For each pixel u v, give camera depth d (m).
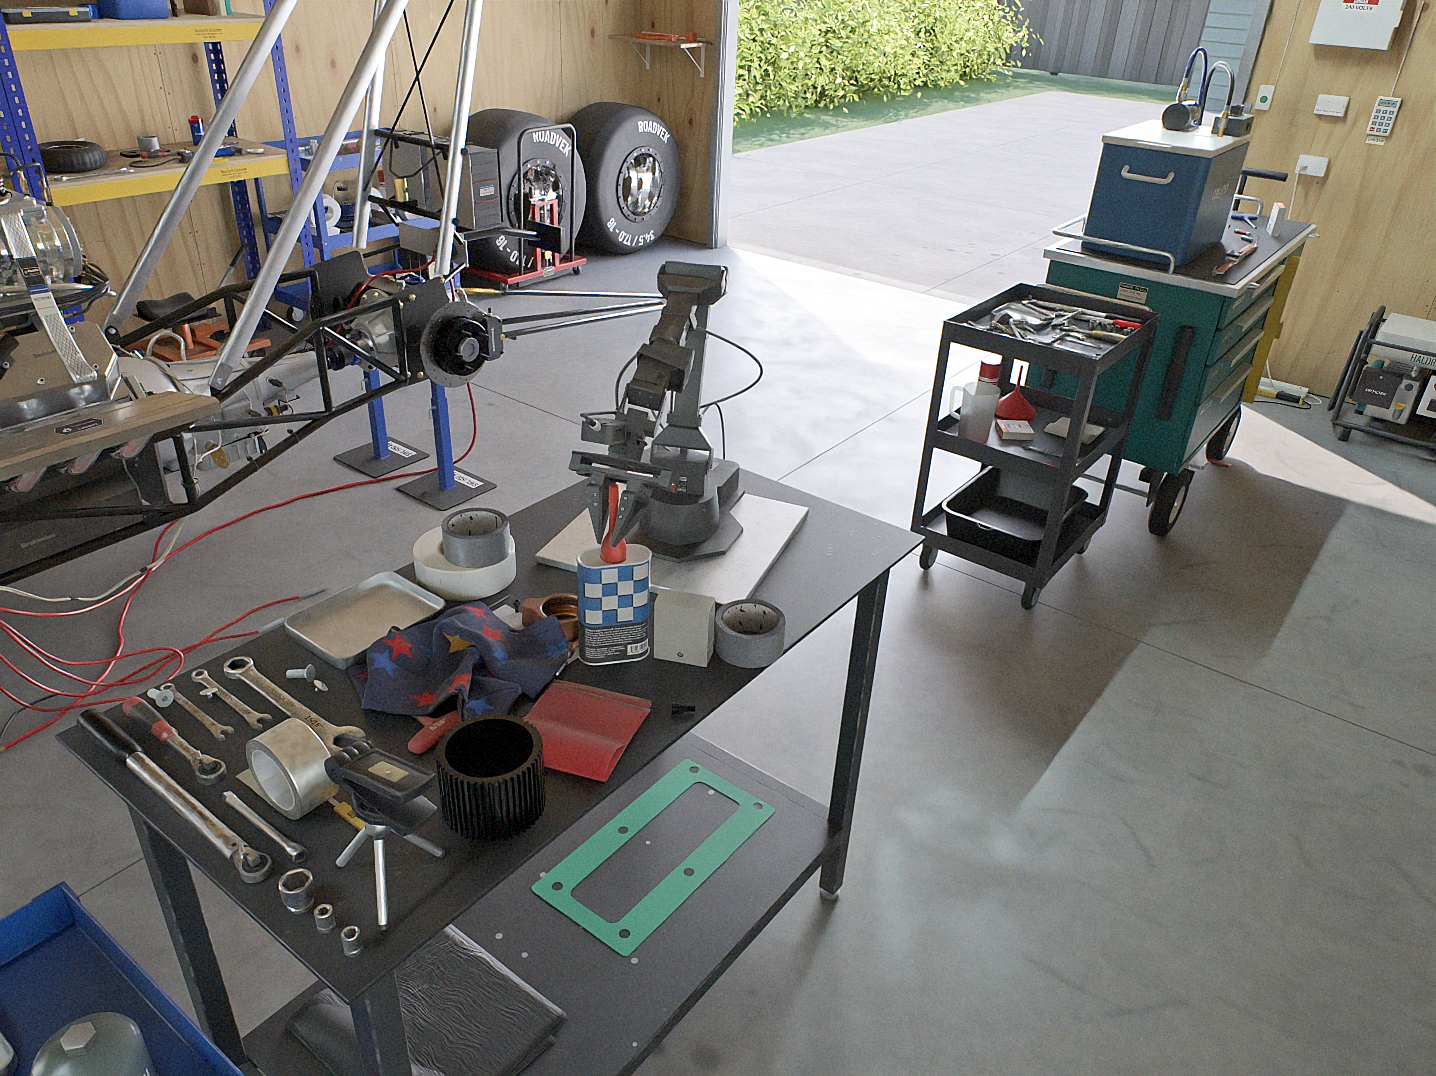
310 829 1.196
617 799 2.202
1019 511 3.592
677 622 1.462
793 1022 2.015
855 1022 2.021
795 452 4.228
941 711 2.848
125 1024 0.977
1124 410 3.368
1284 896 2.341
